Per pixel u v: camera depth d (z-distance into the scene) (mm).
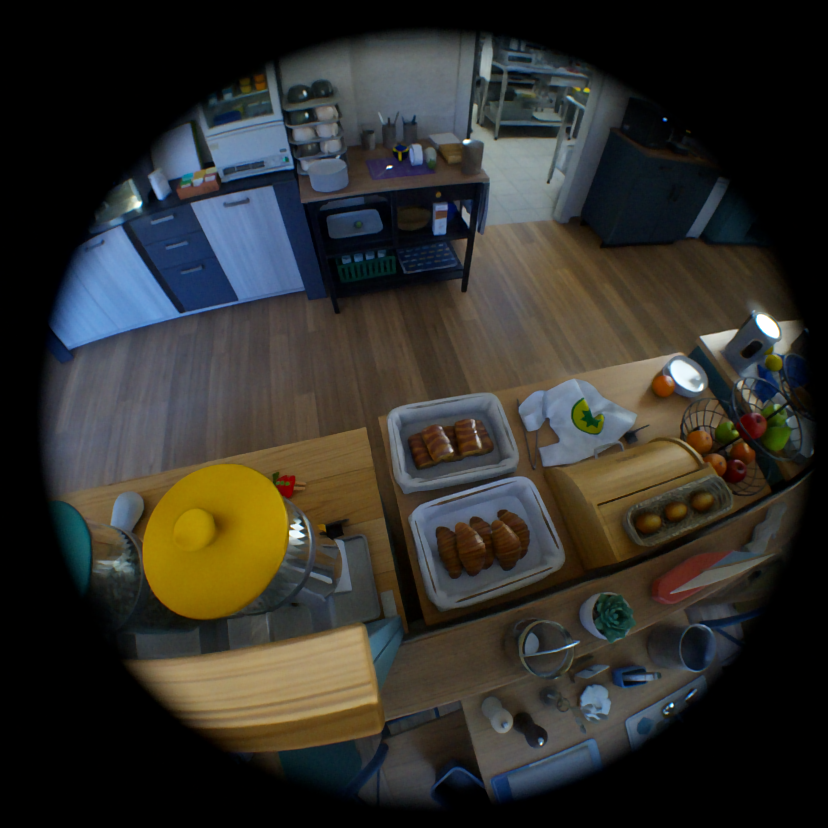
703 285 2758
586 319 2463
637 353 2321
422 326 2379
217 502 279
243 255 2055
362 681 162
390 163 1851
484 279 2639
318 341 2290
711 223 2951
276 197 1793
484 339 2335
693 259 2948
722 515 747
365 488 906
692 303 2624
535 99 4282
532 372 2208
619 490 804
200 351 2233
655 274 2782
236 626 729
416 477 959
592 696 767
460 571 825
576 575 847
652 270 2807
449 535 850
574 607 626
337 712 154
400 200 1832
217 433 1937
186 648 696
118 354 2216
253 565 260
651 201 2486
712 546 681
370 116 1994
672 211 2611
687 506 744
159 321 2252
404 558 1641
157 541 264
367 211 2221
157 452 1865
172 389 2079
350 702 157
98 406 2003
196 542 239
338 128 1728
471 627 608
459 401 1010
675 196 2474
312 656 166
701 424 1077
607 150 2461
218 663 161
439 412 1025
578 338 2367
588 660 808
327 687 159
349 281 2358
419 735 950
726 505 725
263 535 271
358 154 1920
